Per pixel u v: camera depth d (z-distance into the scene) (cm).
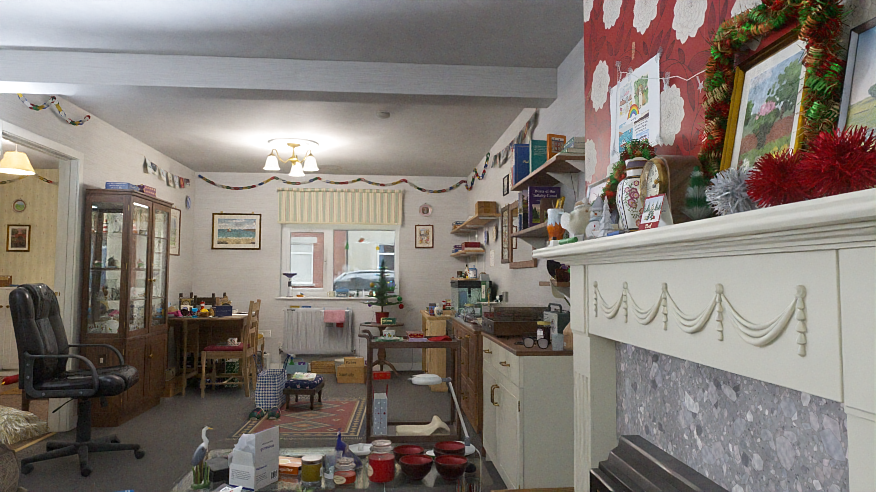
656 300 130.2
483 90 354.7
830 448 90.4
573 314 185.8
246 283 721.0
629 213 134.0
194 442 408.4
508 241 486.6
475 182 683.9
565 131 341.4
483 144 566.5
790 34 100.4
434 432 383.9
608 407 174.1
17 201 703.6
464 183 750.4
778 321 89.4
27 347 339.2
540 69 358.4
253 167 693.2
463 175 739.4
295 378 511.0
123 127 509.1
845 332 76.0
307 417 480.8
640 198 128.2
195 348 599.9
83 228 457.3
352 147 582.9
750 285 97.5
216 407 517.6
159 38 317.6
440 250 742.7
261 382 502.2
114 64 338.0
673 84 145.6
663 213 113.1
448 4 276.2
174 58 341.0
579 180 315.8
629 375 164.9
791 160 78.7
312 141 554.9
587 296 175.7
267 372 539.6
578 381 184.5
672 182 117.2
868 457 73.8
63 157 436.1
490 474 345.7
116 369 374.0
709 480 122.7
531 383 275.1
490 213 521.2
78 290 450.8
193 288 715.6
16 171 556.7
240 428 444.8
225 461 224.9
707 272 110.5
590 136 204.5
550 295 368.7
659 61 153.2
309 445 402.9
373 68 350.1
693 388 130.7
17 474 211.0
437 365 597.1
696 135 134.5
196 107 447.5
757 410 108.2
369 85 349.3
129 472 345.3
